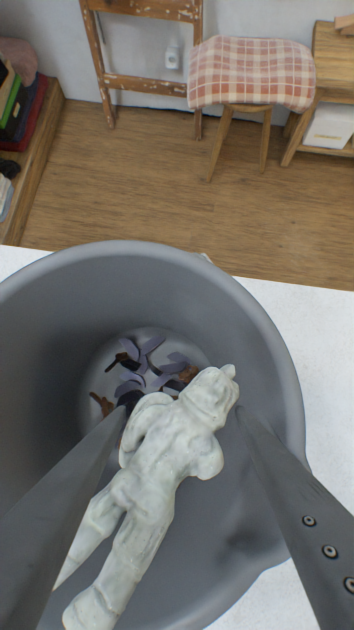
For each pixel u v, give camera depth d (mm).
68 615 98
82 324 388
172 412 143
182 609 214
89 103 1598
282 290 525
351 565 62
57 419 402
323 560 63
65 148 1525
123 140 1542
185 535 287
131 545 109
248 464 295
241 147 1539
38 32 1310
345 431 468
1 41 1303
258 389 303
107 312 396
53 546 69
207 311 337
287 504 82
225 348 368
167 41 1266
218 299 294
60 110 1571
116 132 1554
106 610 99
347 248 1402
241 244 1401
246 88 1004
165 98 1521
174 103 1540
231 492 294
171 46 1282
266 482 100
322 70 1058
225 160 1518
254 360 299
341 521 74
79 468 97
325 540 68
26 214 1403
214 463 135
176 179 1487
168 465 128
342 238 1415
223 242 1403
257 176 1497
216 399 142
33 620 60
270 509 250
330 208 1455
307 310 516
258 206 1454
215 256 1384
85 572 258
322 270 1373
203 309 340
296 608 410
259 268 1372
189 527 295
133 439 140
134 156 1518
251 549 228
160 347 492
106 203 1448
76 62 1411
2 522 73
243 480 289
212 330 370
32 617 60
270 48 1051
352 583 57
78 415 452
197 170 1502
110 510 117
